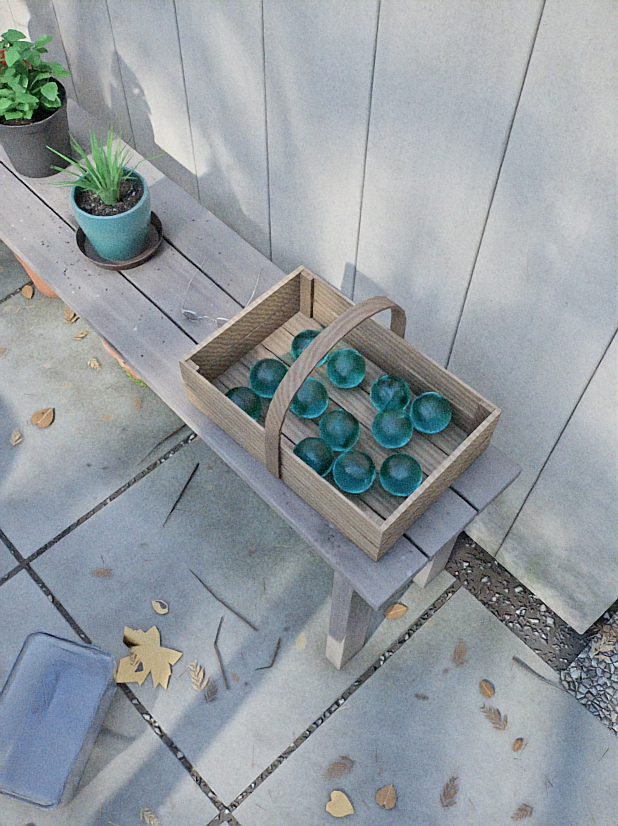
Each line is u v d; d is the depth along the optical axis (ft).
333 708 4.802
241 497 5.522
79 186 4.351
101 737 4.687
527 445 4.230
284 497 3.777
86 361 6.113
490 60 2.927
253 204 4.891
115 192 4.250
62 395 5.947
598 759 4.657
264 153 4.456
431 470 3.803
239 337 3.988
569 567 4.645
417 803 4.525
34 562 5.253
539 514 4.548
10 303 6.404
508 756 4.662
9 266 6.609
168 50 4.560
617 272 3.076
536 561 4.895
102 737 4.687
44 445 5.721
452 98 3.177
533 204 3.193
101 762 4.614
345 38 3.427
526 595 5.188
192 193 5.427
